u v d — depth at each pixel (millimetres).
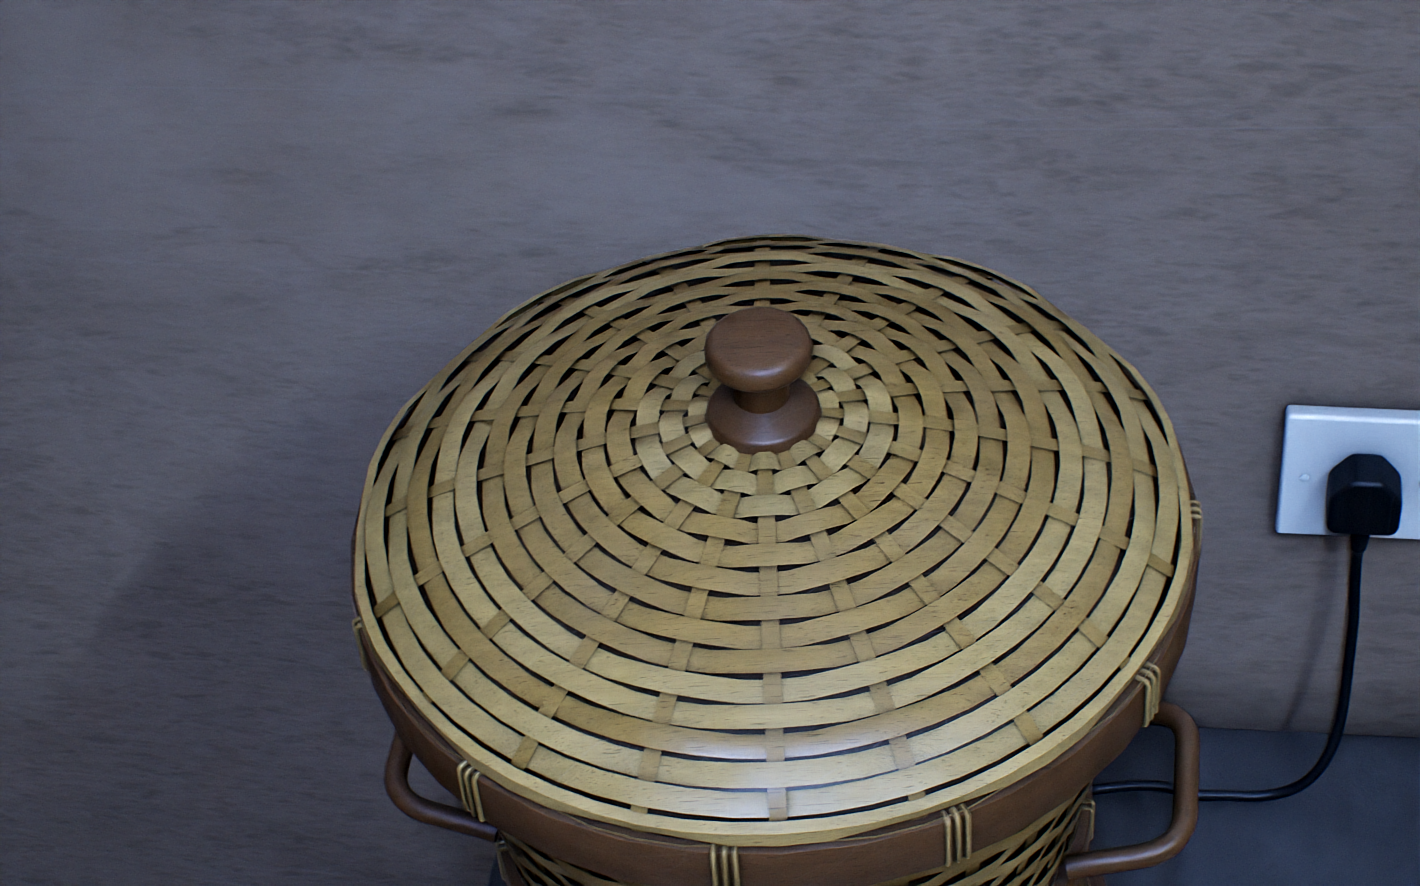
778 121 1387
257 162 1449
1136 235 1406
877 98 1370
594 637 1102
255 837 1848
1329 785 1597
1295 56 1318
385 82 1403
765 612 1094
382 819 1815
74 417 1598
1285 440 1474
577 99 1394
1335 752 1566
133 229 1492
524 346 1236
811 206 1422
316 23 1383
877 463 1134
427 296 1498
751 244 1283
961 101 1364
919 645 1091
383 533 1182
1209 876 1558
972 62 1347
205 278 1510
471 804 1116
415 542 1162
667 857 1076
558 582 1120
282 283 1505
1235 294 1423
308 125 1428
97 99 1434
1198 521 1175
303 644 1706
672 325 1211
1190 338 1447
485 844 1818
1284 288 1416
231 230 1484
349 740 1764
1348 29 1304
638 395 1173
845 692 1082
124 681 1755
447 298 1497
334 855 1849
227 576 1673
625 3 1351
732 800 1068
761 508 1117
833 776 1068
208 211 1477
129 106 1434
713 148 1404
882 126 1381
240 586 1678
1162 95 1345
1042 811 1099
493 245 1467
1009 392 1181
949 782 1073
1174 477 1173
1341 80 1324
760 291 1226
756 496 1121
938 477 1136
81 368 1570
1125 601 1121
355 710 1743
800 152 1399
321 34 1387
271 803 1820
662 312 1230
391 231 1470
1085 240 1413
